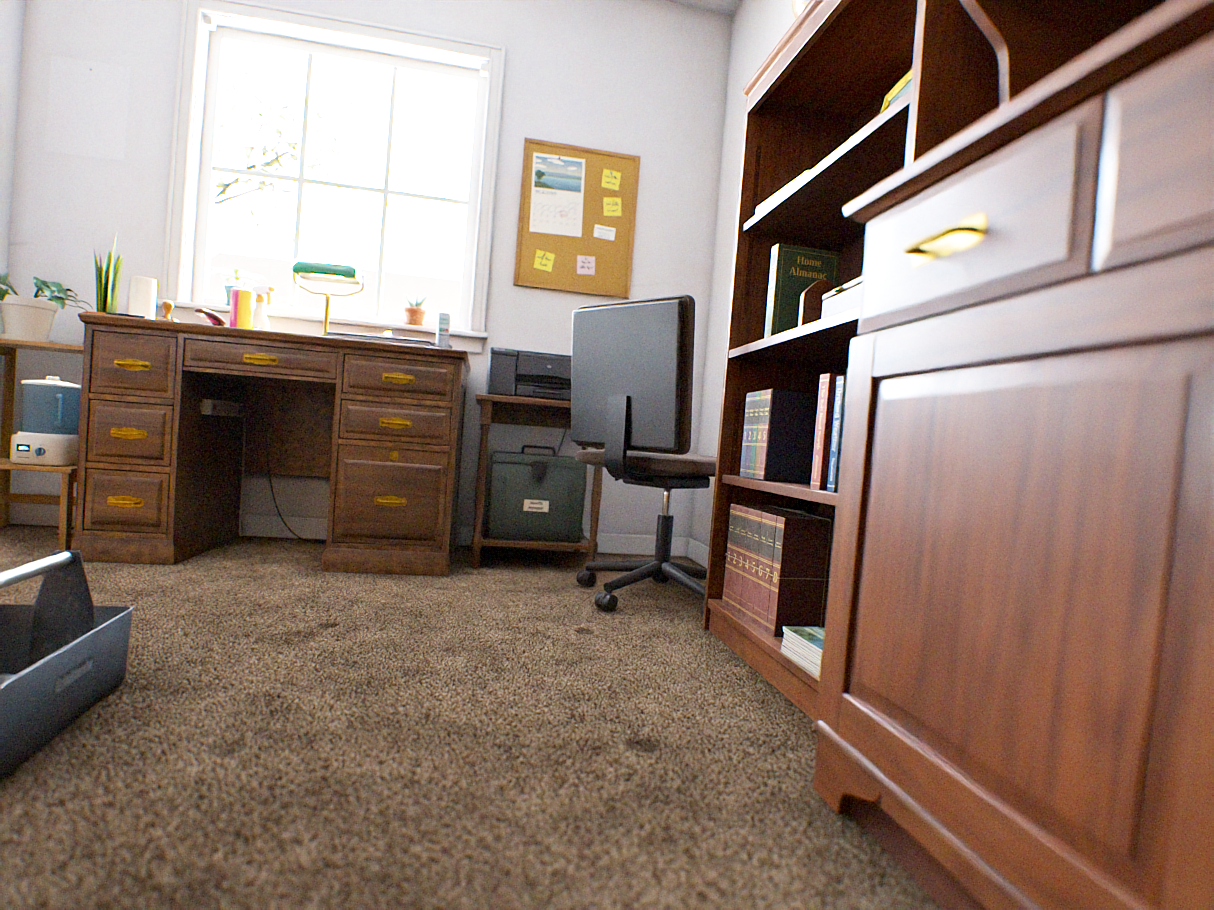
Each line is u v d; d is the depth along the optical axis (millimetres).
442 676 1279
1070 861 521
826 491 1240
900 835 776
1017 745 584
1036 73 917
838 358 1577
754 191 1720
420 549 2143
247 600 1688
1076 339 553
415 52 2642
